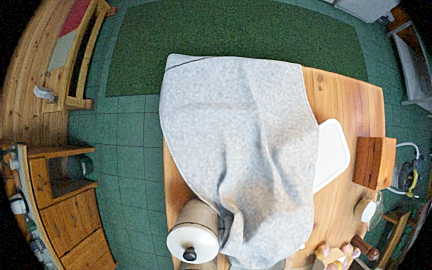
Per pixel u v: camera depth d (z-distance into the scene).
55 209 0.680
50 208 0.629
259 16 1.333
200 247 0.272
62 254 0.572
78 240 0.826
